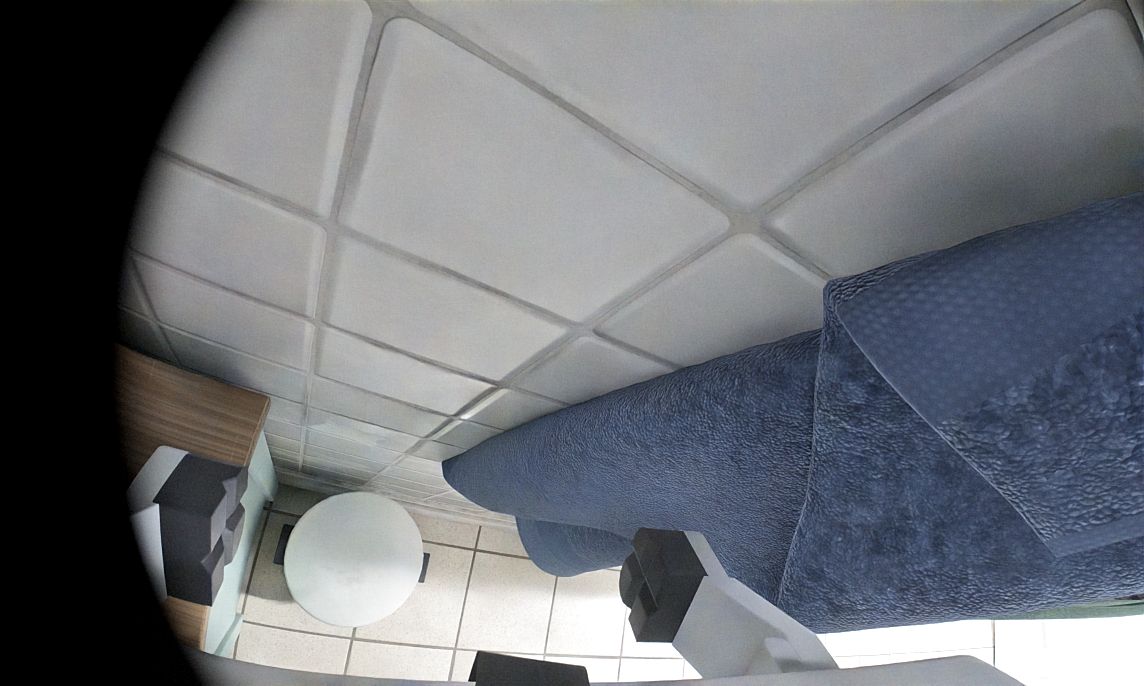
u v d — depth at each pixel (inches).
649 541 4.20
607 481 11.35
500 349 10.44
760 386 7.65
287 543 27.15
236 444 12.14
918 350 4.51
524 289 8.18
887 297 4.76
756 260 6.94
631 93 4.73
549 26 4.14
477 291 8.37
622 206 6.20
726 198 5.91
